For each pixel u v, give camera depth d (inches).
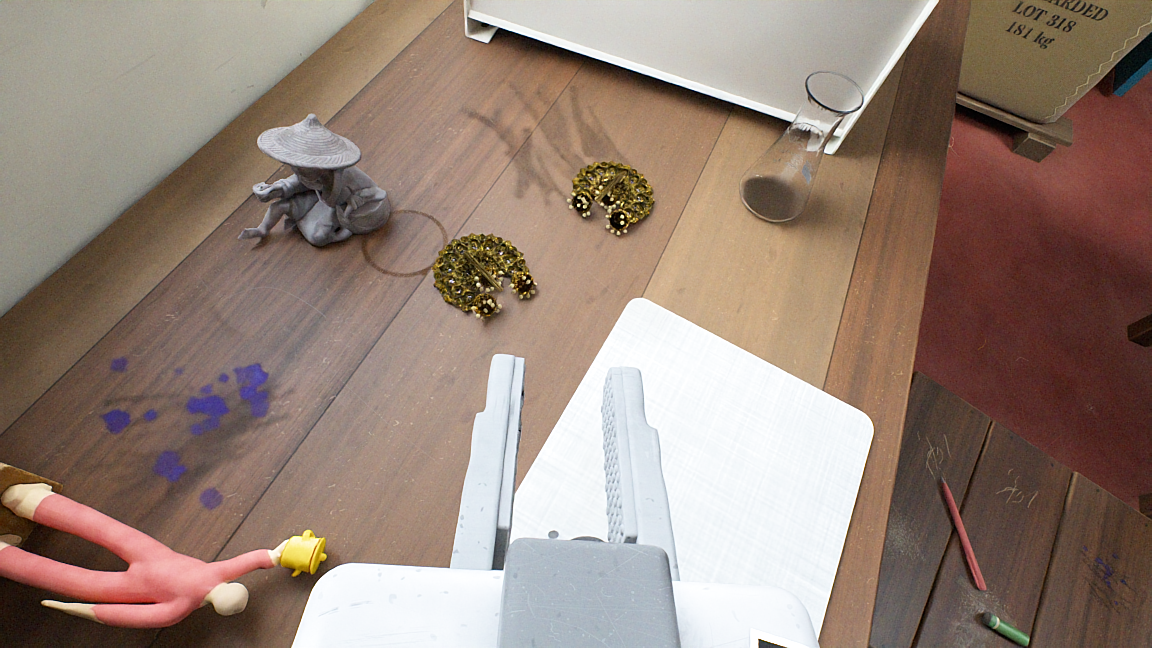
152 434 15.87
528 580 4.20
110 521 13.48
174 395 16.45
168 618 12.91
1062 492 32.50
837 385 19.63
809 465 17.96
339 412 16.86
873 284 21.99
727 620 5.05
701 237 21.93
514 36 26.08
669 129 24.55
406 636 4.55
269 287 18.47
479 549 5.69
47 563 12.93
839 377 19.79
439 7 26.34
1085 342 61.14
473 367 18.11
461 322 18.81
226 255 18.80
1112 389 58.65
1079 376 58.86
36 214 17.20
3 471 12.92
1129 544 31.53
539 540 4.47
